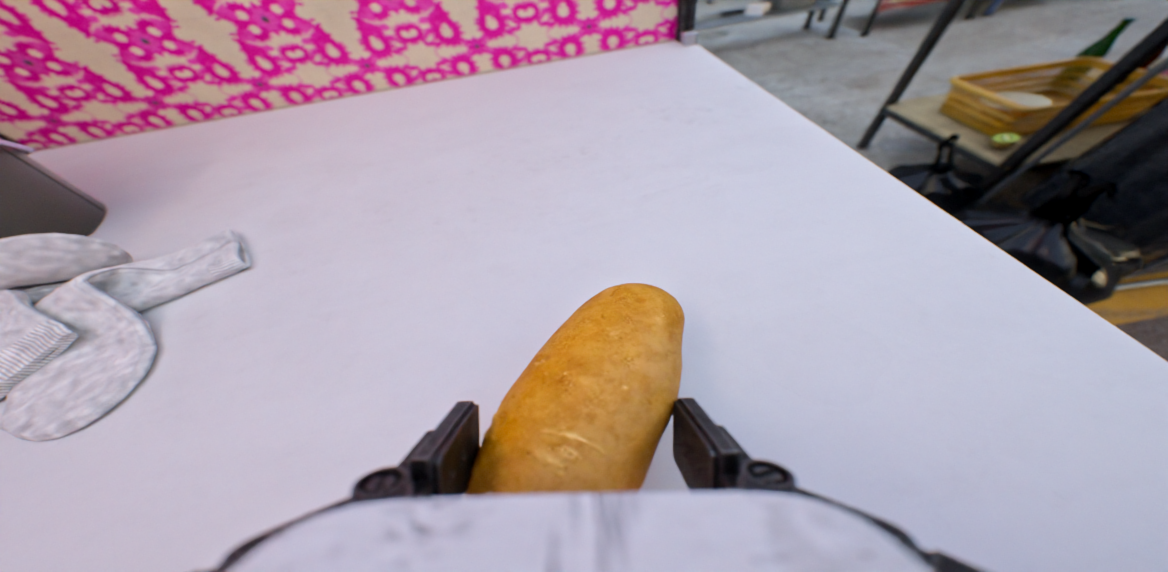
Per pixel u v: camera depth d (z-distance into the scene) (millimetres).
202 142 483
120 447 179
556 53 516
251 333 223
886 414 144
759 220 233
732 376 163
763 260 209
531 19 475
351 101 522
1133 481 120
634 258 224
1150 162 697
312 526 56
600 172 299
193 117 538
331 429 171
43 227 308
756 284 198
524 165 324
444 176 329
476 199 295
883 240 208
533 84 470
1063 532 114
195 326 234
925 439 137
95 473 172
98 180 436
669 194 265
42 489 169
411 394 179
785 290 192
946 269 188
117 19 426
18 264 238
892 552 51
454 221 277
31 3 404
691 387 162
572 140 345
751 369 165
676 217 246
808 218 228
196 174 409
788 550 51
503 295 217
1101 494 119
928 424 140
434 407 172
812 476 133
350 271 252
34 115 510
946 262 191
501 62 519
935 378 151
